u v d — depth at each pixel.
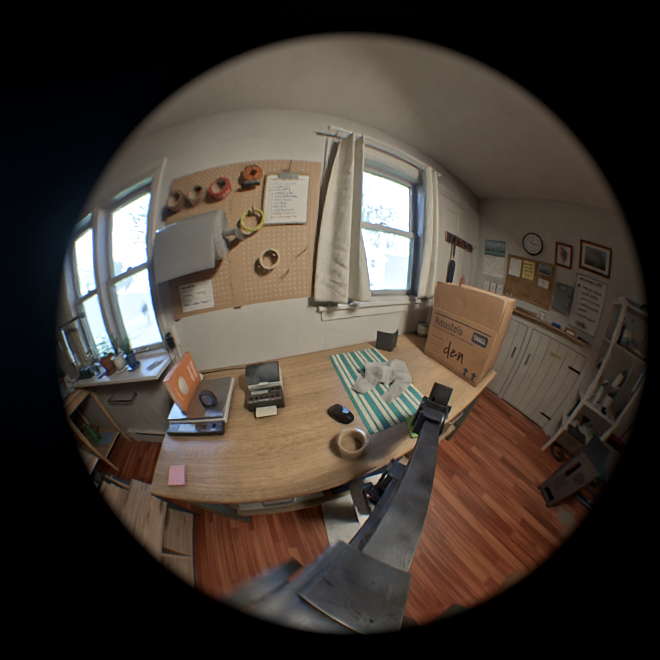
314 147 0.504
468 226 1.242
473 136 0.322
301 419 0.533
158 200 0.227
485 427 1.068
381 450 0.429
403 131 0.509
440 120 0.306
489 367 0.706
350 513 0.582
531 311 0.979
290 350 0.934
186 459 0.240
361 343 1.113
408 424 0.514
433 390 0.369
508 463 0.637
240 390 0.621
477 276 1.548
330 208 0.674
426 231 0.896
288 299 0.823
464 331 0.708
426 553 0.261
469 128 0.271
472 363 0.677
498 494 0.447
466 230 1.247
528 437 0.753
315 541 0.386
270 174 0.476
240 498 0.216
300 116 0.344
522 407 1.056
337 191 0.637
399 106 0.282
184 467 0.207
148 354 0.465
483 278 1.477
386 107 0.307
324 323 0.968
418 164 0.756
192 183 0.300
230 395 0.554
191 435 0.323
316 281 0.793
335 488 0.506
